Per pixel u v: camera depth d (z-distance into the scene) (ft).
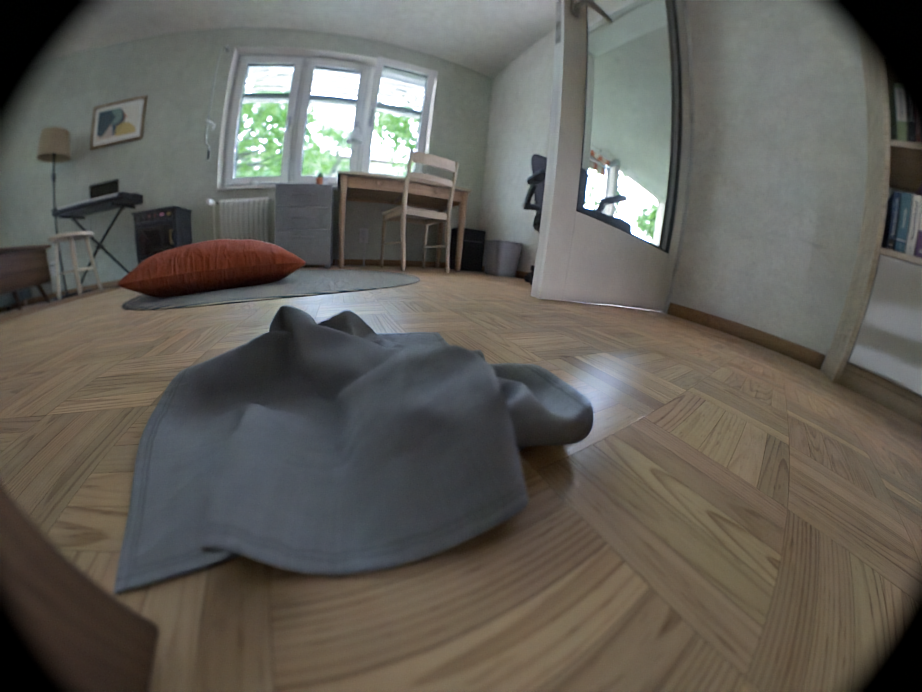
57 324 0.770
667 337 1.618
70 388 0.308
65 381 0.321
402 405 0.372
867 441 0.341
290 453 0.324
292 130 5.246
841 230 1.098
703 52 1.630
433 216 5.500
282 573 0.192
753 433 0.478
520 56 5.124
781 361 1.577
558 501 0.331
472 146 7.482
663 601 0.176
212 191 4.708
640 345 1.259
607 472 0.386
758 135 1.622
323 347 0.548
